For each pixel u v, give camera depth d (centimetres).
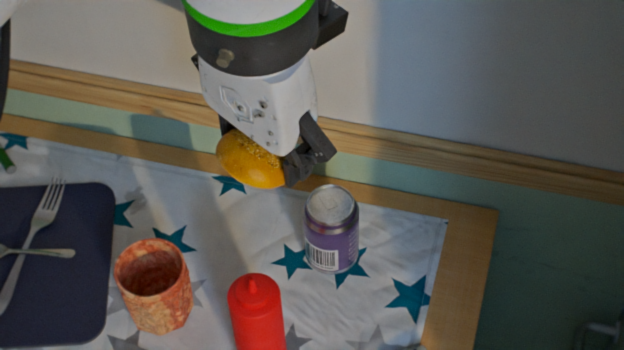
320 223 115.7
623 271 133.7
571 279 138.3
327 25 83.9
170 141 136.8
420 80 114.7
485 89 113.1
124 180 133.7
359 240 127.3
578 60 106.1
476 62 110.2
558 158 119.2
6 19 65.0
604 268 134.3
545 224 130.0
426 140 121.5
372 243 127.0
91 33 123.1
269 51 73.9
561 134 115.8
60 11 121.3
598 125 113.1
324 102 122.1
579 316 145.2
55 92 132.4
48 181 134.0
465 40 108.0
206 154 136.2
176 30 118.6
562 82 109.2
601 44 103.5
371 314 121.0
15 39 127.9
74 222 129.2
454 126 119.5
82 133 138.9
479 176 123.6
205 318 121.2
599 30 102.1
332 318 120.8
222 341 119.3
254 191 132.2
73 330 119.9
